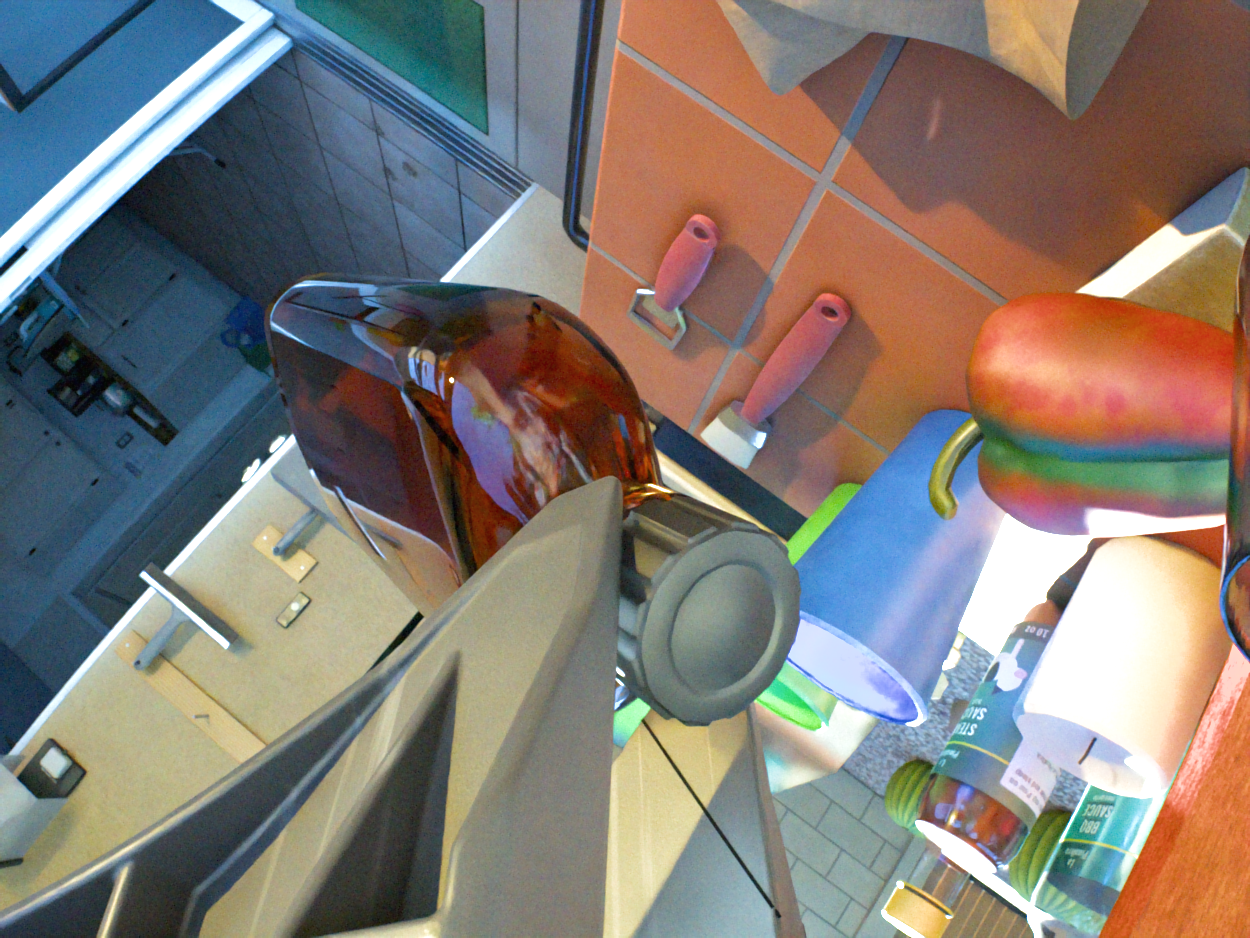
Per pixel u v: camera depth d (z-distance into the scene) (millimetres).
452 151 2424
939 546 378
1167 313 233
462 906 71
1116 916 235
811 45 284
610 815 155
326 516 1880
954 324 375
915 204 336
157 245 5642
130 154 2289
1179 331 225
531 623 119
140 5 2249
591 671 104
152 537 6081
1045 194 295
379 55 2255
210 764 1770
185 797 1744
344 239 3543
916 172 323
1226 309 249
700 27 332
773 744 891
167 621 1786
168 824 108
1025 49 236
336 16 2227
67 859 1675
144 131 2297
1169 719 358
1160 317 231
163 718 1787
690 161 398
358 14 2158
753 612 128
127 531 5569
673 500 138
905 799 4143
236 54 2424
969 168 307
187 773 1759
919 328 391
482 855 74
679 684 125
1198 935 235
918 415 443
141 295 5422
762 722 896
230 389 5926
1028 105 272
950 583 376
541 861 80
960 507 388
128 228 5578
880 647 355
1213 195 247
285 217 3790
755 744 152
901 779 4206
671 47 350
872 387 449
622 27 358
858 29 270
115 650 1804
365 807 95
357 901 88
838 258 388
